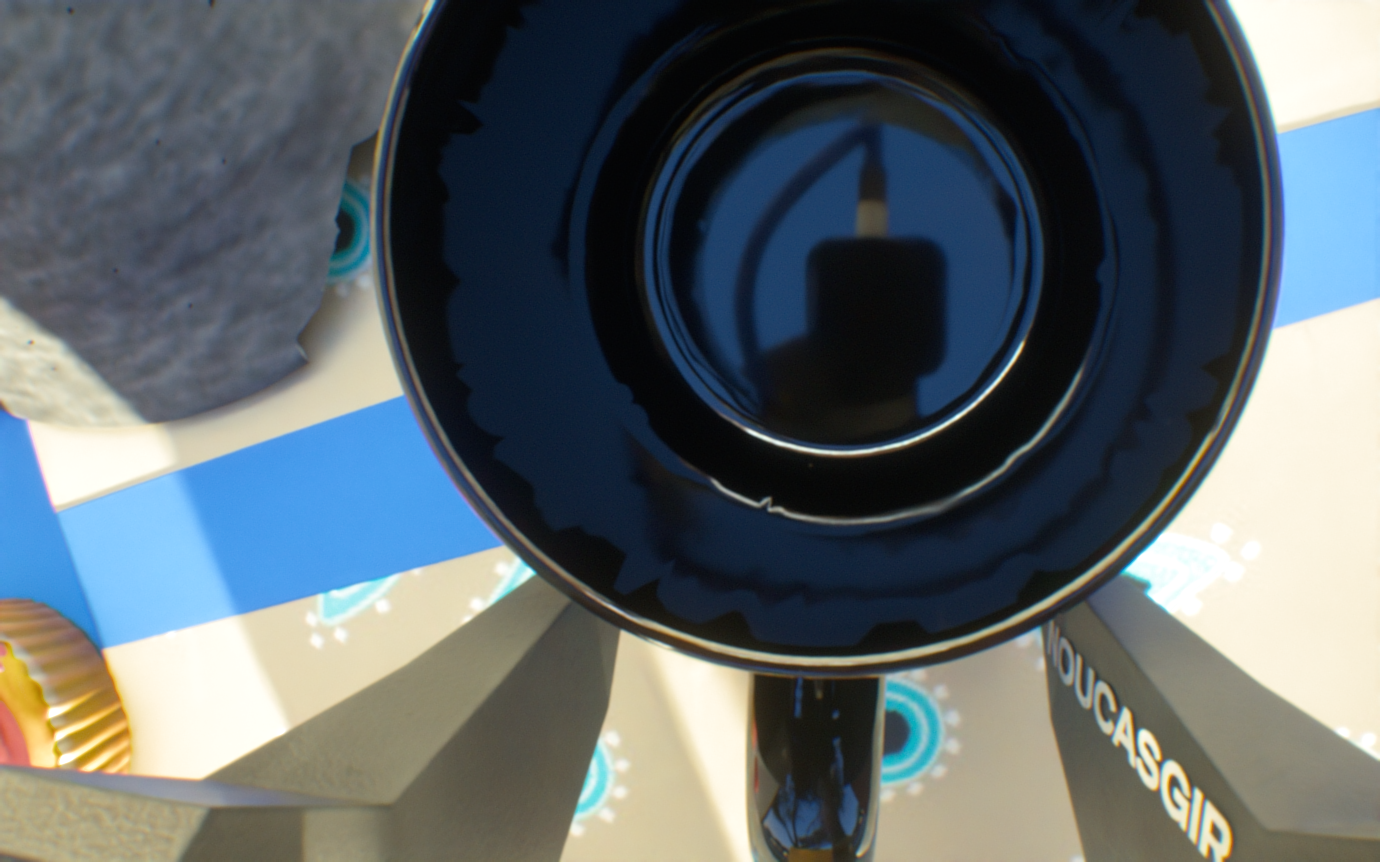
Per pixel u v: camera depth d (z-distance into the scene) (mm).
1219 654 89
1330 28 160
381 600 202
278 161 168
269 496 204
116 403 199
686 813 197
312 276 184
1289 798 68
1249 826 68
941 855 189
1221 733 77
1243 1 162
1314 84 162
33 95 147
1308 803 68
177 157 161
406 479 198
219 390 196
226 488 206
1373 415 166
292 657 208
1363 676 172
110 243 168
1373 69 159
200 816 54
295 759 80
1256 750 75
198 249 174
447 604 200
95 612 216
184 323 185
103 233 166
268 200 172
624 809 199
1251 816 67
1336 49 160
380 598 202
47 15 141
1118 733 92
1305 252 165
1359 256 164
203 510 207
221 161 164
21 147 152
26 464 215
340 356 198
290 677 208
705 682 193
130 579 213
